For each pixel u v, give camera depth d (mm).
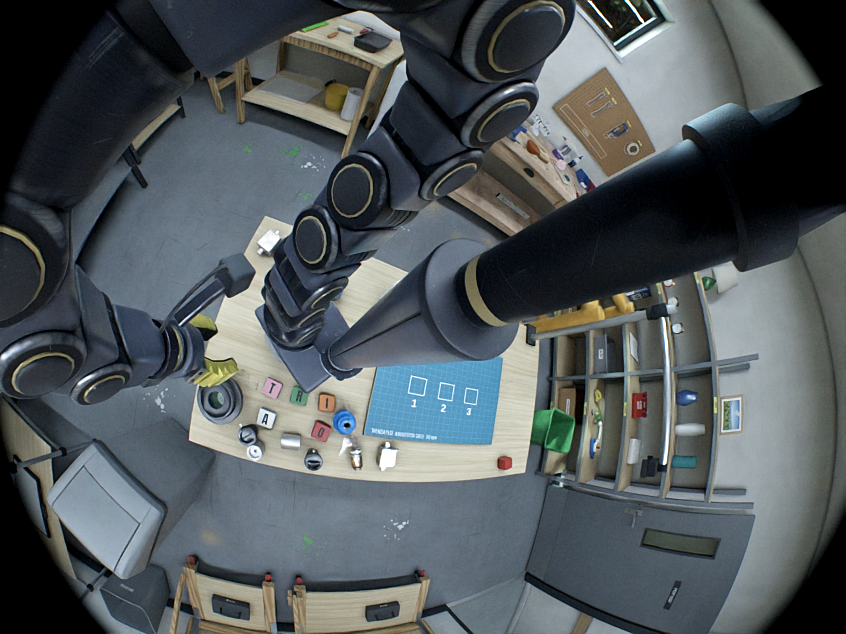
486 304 76
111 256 552
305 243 166
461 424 708
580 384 2249
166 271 804
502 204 2044
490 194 1981
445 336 83
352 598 801
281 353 353
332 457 509
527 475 1897
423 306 84
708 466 878
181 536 508
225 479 799
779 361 567
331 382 552
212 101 940
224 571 567
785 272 553
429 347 96
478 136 101
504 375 859
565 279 52
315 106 1204
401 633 769
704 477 868
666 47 444
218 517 697
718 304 1161
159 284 772
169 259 818
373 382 601
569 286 53
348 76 1256
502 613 1394
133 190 626
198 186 933
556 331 852
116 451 252
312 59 1061
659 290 1444
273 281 216
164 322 97
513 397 864
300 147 1363
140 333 74
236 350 441
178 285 846
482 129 94
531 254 57
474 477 706
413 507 1315
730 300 1056
